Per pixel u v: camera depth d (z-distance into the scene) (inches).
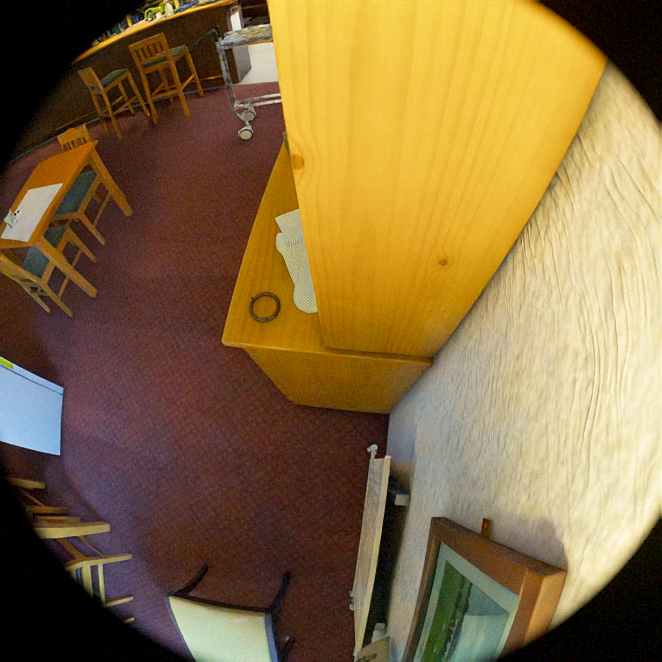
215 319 69.73
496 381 15.20
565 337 9.34
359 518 54.17
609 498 5.36
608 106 5.69
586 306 8.25
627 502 4.60
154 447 58.80
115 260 77.10
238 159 89.69
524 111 7.61
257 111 100.57
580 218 8.49
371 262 16.83
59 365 65.29
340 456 58.90
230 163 89.14
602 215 7.22
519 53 5.80
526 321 12.51
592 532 5.47
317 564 50.42
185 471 57.19
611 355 6.79
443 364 26.44
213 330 68.76
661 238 4.71
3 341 67.91
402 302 20.37
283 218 35.17
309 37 6.56
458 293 18.51
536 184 10.24
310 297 31.36
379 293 19.68
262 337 30.16
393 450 49.68
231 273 74.03
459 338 22.76
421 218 13.32
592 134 6.99
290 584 48.48
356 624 28.84
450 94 7.82
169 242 78.31
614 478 5.45
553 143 8.34
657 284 5.00
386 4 5.37
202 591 46.45
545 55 5.51
